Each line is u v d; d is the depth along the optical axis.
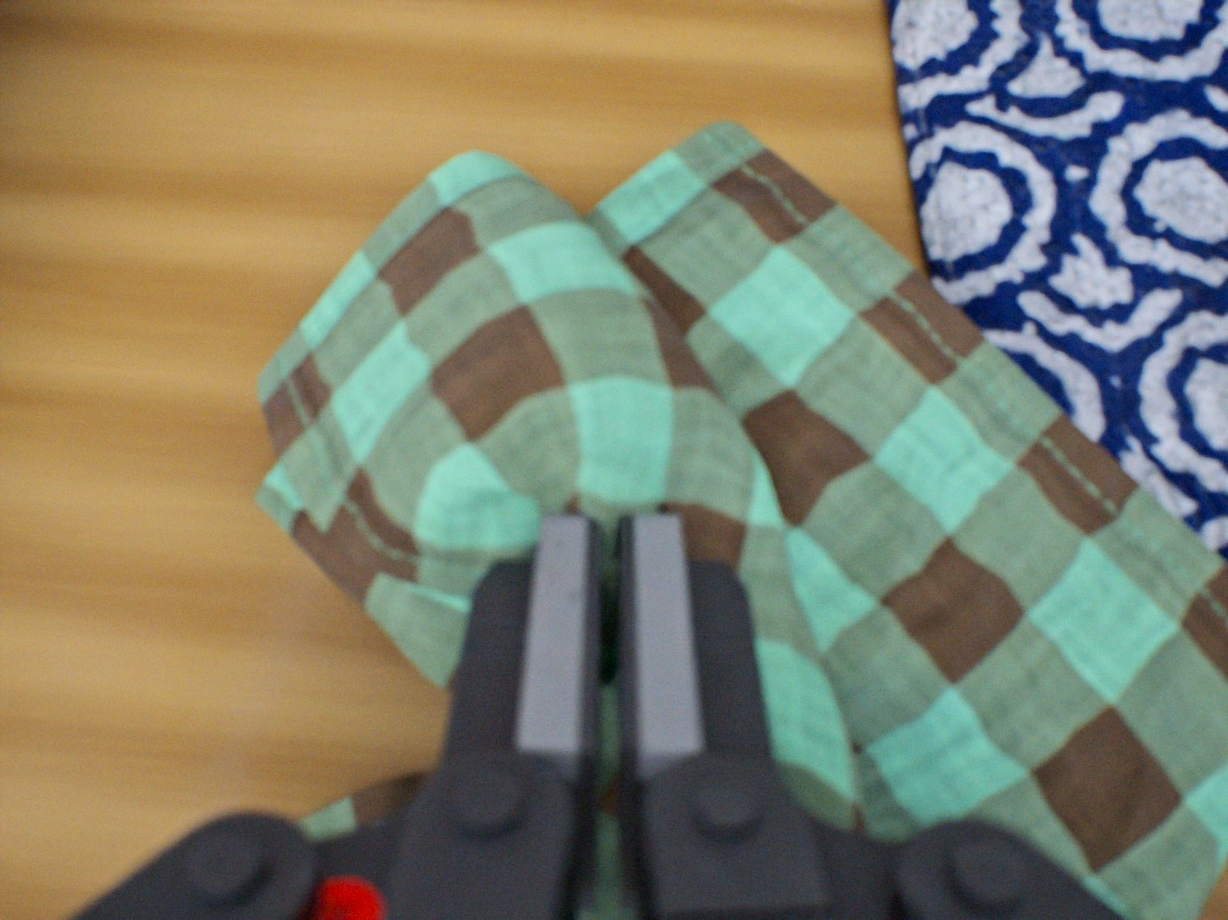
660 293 0.146
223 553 0.166
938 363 0.146
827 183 0.179
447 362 0.126
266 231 0.181
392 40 0.191
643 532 0.113
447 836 0.078
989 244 0.166
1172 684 0.135
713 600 0.109
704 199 0.151
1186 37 0.171
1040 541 0.141
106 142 0.187
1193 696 0.135
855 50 0.186
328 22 0.192
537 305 0.126
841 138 0.181
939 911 0.073
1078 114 0.171
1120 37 0.174
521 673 0.100
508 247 0.136
